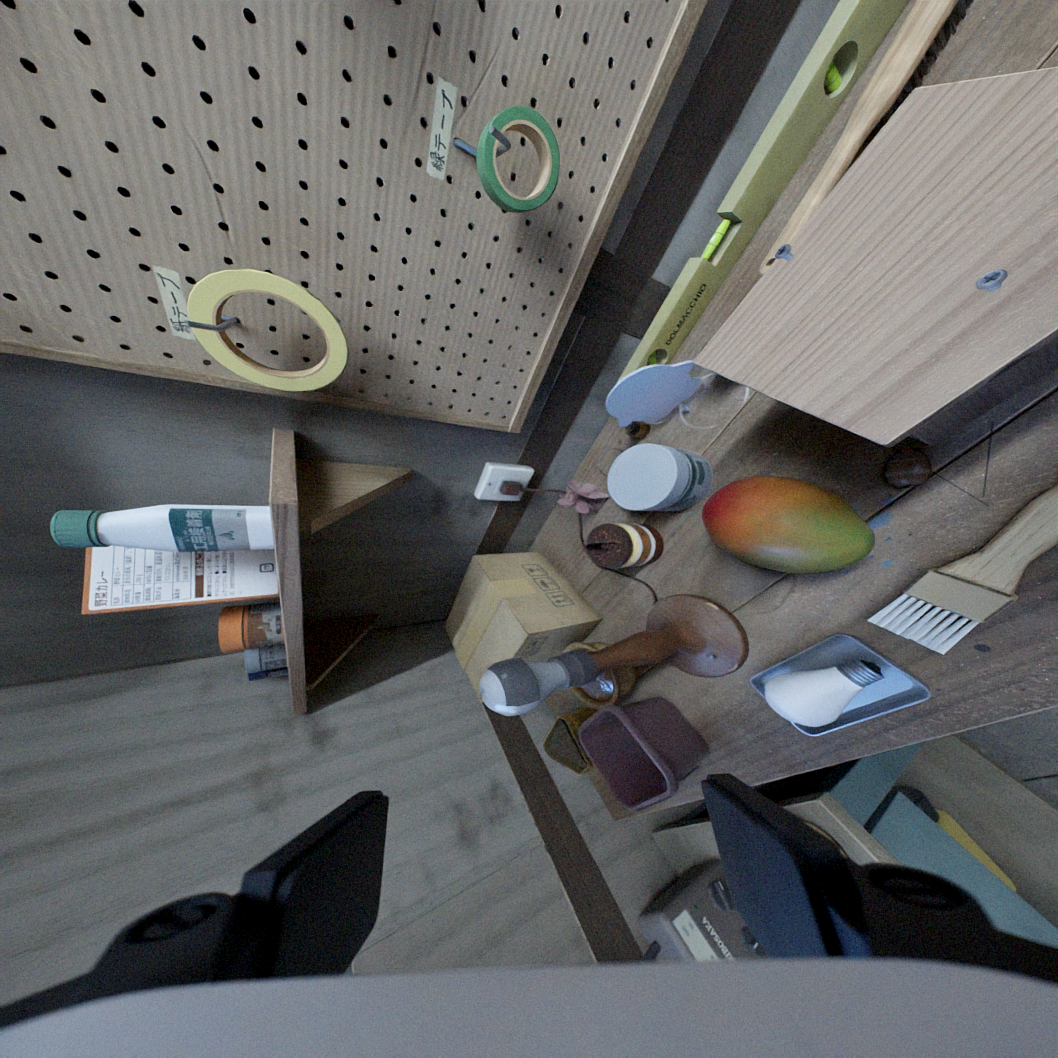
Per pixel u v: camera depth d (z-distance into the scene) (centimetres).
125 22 19.4
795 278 21.8
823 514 29.5
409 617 86.0
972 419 27.6
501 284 36.0
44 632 50.6
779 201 38.0
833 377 20.5
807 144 35.0
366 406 39.7
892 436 18.6
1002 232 15.5
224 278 25.2
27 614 47.4
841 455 34.6
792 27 31.9
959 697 29.0
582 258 36.5
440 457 53.3
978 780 60.5
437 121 26.2
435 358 39.1
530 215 32.6
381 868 8.3
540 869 55.2
